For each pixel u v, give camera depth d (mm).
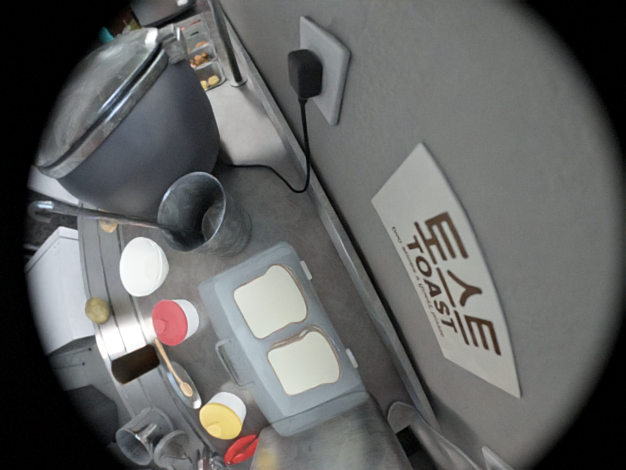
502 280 86
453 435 241
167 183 261
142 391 309
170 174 255
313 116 246
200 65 465
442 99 75
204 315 337
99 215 127
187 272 349
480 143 69
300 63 130
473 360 129
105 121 121
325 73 142
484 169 74
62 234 347
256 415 304
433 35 56
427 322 201
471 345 127
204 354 320
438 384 234
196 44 549
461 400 176
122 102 128
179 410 315
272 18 181
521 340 79
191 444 295
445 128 83
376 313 305
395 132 122
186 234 297
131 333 341
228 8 394
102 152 141
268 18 191
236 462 257
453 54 55
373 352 357
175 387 286
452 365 175
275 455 202
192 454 286
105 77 104
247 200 392
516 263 74
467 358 137
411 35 65
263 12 192
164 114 190
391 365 354
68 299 315
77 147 109
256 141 422
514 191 63
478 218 90
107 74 105
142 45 123
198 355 317
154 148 200
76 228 830
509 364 88
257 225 384
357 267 314
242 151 414
